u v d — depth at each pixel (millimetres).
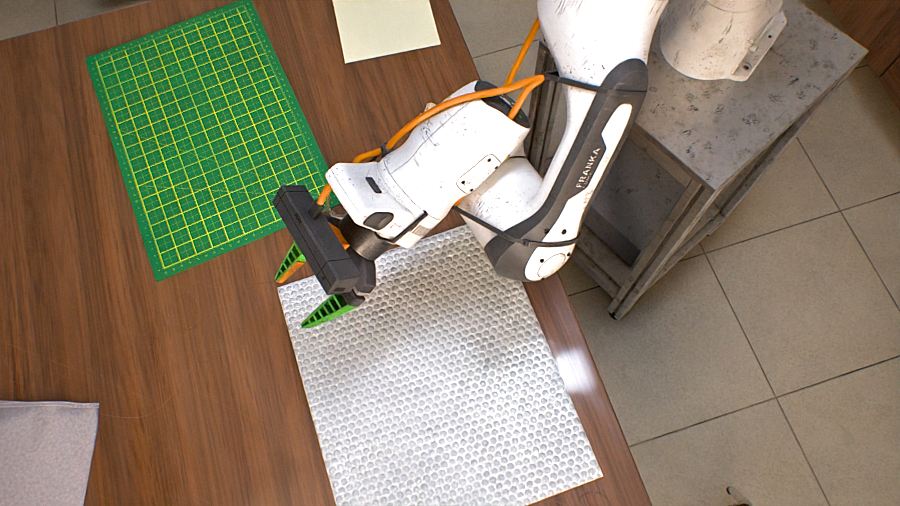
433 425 904
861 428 1606
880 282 1739
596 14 565
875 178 1849
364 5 1175
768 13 1049
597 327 1719
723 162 1050
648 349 1693
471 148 636
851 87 1959
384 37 1148
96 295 992
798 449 1593
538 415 904
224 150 1072
